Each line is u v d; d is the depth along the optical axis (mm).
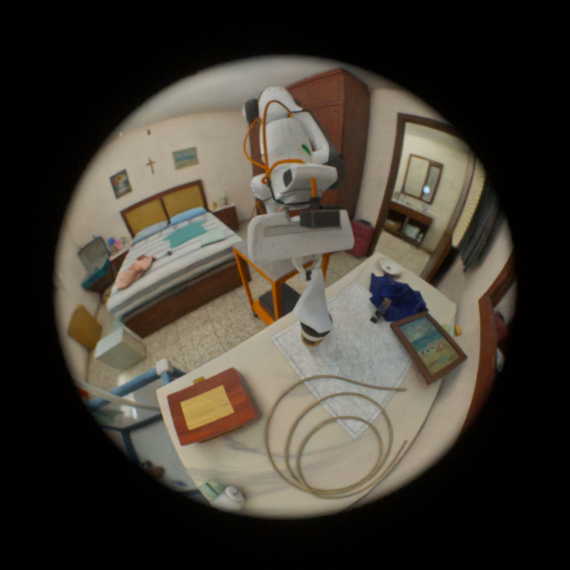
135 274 970
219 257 1323
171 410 179
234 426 178
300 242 232
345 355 318
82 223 926
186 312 1424
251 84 770
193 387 220
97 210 1079
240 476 135
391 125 836
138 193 1505
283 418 229
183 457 141
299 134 168
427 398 205
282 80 731
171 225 2028
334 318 394
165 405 219
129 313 983
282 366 310
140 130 836
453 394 156
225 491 95
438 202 1770
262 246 219
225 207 2417
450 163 1120
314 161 240
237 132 1850
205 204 2412
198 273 1300
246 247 812
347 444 179
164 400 226
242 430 208
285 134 165
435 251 1103
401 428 176
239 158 2239
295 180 156
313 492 106
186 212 2062
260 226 209
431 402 194
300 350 334
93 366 764
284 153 179
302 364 309
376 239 1913
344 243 252
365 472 125
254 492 109
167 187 1798
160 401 222
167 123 1056
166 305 1215
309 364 309
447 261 912
